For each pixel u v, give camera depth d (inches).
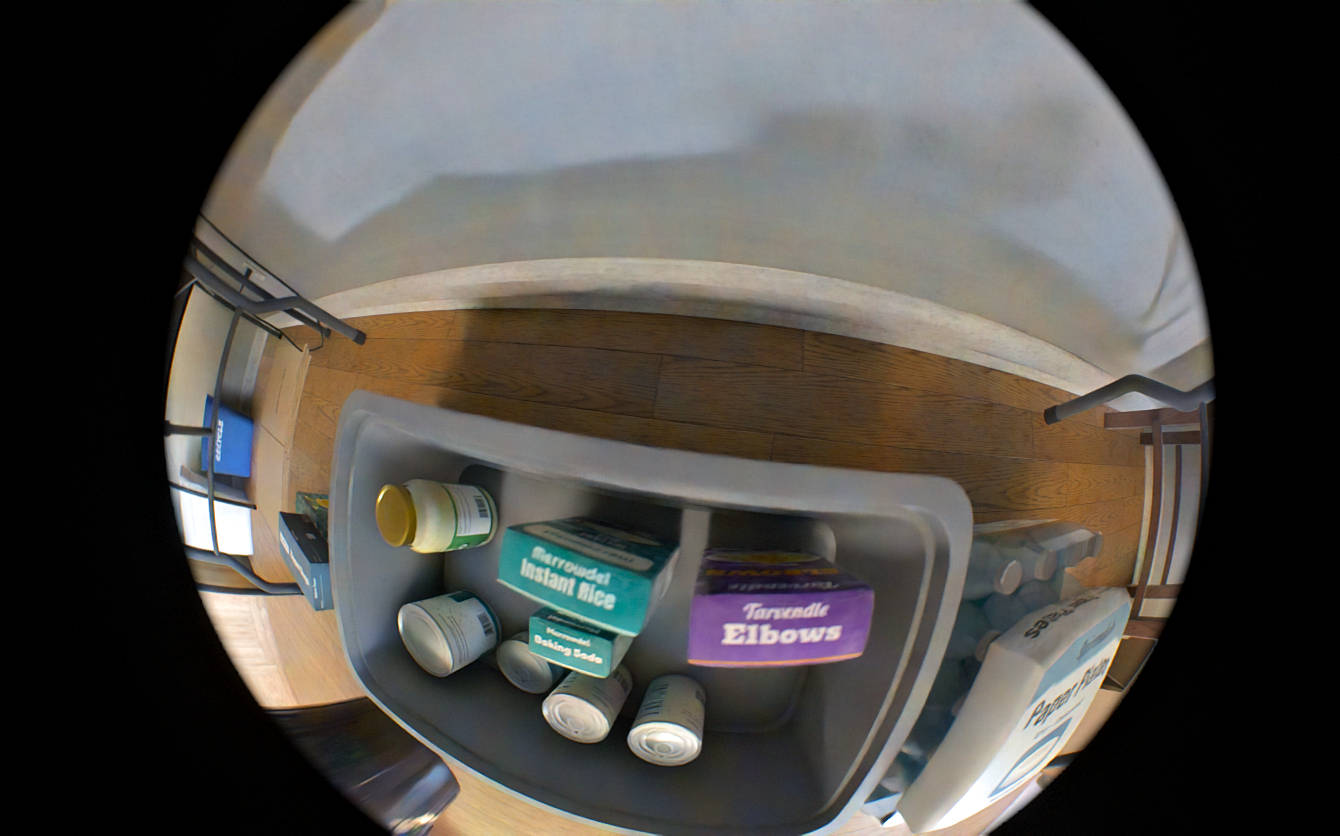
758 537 14.83
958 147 5.54
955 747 3.73
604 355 17.80
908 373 16.20
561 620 10.69
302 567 8.16
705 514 15.30
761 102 6.53
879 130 6.30
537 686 12.09
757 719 12.15
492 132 7.53
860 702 7.48
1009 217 6.81
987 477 14.25
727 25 4.23
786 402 16.41
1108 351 9.13
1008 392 15.23
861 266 12.63
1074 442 13.52
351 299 19.05
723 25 4.24
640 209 11.72
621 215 12.14
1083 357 11.31
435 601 11.77
